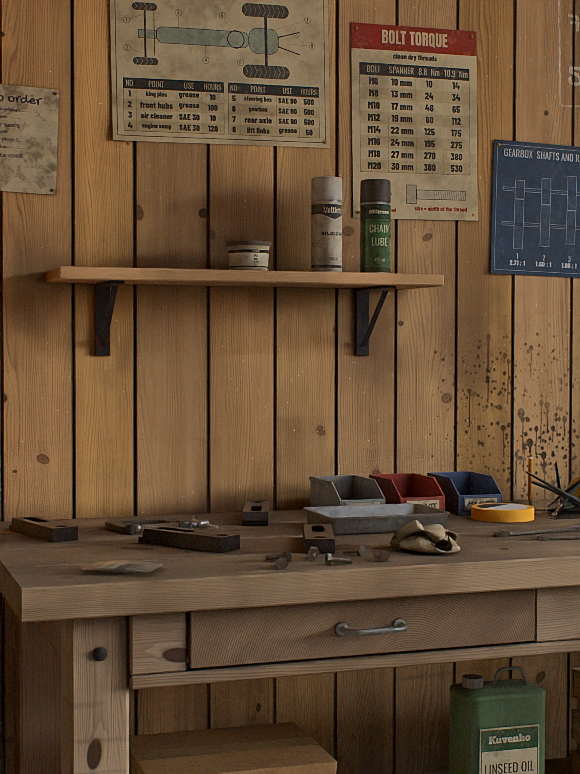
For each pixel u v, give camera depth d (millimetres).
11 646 2619
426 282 2703
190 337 2719
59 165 2621
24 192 2597
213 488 2745
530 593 2186
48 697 2521
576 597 2221
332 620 2072
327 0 2792
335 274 2637
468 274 2925
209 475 2743
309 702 2831
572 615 2220
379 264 2725
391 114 2846
